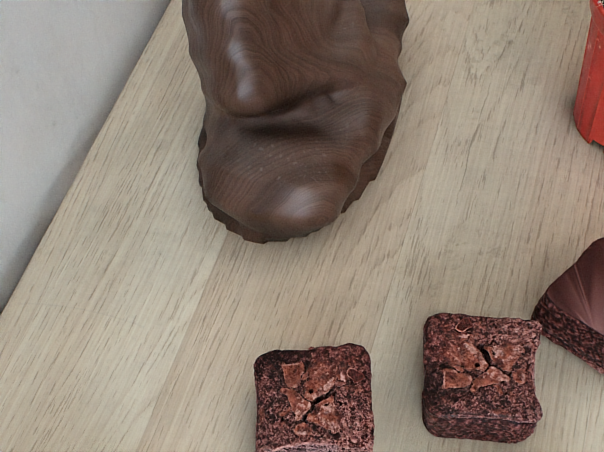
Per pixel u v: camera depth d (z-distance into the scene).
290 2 0.370
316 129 0.419
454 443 0.382
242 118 0.411
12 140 0.438
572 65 0.490
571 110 0.473
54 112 0.471
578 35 0.501
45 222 0.490
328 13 0.407
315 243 0.442
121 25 0.523
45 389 0.413
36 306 0.437
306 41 0.391
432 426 0.376
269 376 0.377
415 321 0.415
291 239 0.445
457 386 0.367
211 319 0.425
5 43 0.412
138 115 0.498
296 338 0.415
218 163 0.415
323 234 0.445
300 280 0.432
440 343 0.378
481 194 0.449
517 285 0.420
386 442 0.385
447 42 0.507
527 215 0.440
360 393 0.369
